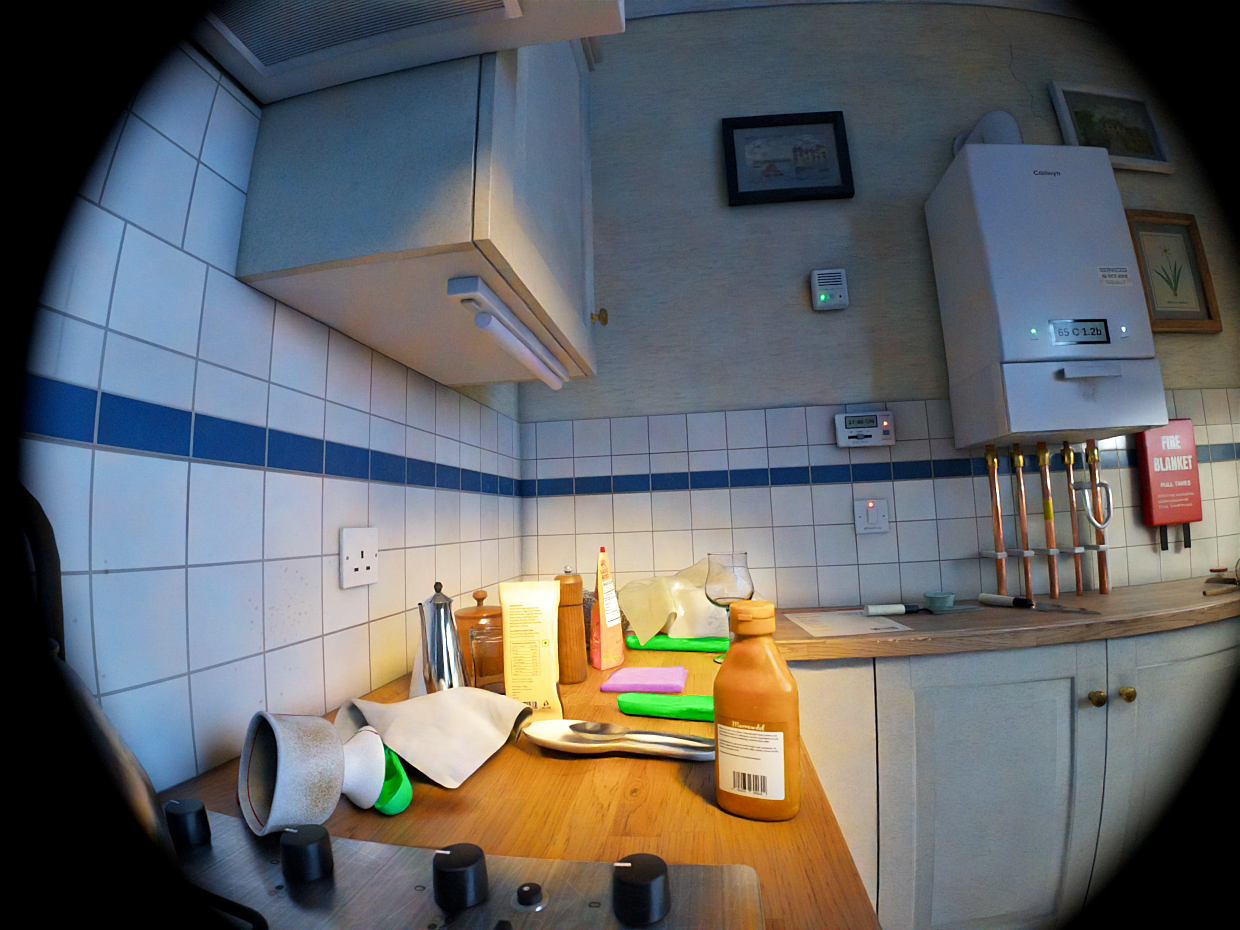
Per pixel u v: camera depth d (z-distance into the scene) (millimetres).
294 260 569
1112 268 1149
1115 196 1166
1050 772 1003
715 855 377
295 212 577
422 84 578
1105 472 1373
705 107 1621
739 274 1550
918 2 1590
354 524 791
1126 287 1141
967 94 1540
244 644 566
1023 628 1016
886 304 1496
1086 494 1250
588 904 318
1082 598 1244
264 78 558
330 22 492
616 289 1584
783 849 379
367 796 433
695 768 528
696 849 387
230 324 571
